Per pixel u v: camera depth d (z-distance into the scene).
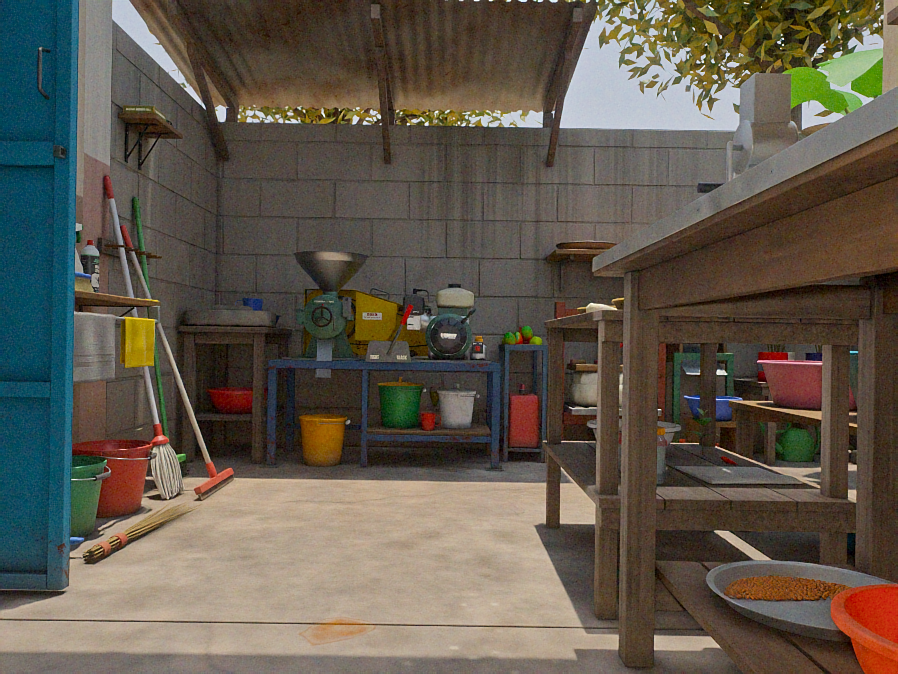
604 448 1.735
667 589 1.497
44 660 1.471
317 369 3.818
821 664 1.053
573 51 4.028
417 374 4.488
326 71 4.278
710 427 2.586
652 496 1.482
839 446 1.737
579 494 3.175
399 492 3.154
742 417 2.587
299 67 4.235
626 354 1.509
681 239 1.037
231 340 3.837
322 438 3.744
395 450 4.364
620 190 4.492
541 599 1.864
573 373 4.178
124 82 3.178
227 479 3.282
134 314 2.997
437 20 3.752
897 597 1.029
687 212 0.984
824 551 1.757
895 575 1.484
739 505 1.692
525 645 1.579
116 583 1.935
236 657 1.497
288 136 4.488
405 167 4.489
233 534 2.435
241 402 3.993
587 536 2.483
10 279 1.873
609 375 1.736
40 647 1.532
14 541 1.872
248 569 2.068
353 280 4.487
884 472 1.484
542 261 4.493
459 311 3.922
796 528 1.701
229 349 4.484
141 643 1.559
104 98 2.996
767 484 1.893
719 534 2.540
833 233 0.738
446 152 4.492
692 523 1.700
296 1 3.600
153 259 3.526
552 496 2.584
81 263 2.726
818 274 0.766
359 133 4.489
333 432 3.764
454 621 1.708
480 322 4.489
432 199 4.490
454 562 2.165
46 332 1.873
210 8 3.676
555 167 4.492
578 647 1.574
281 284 4.486
